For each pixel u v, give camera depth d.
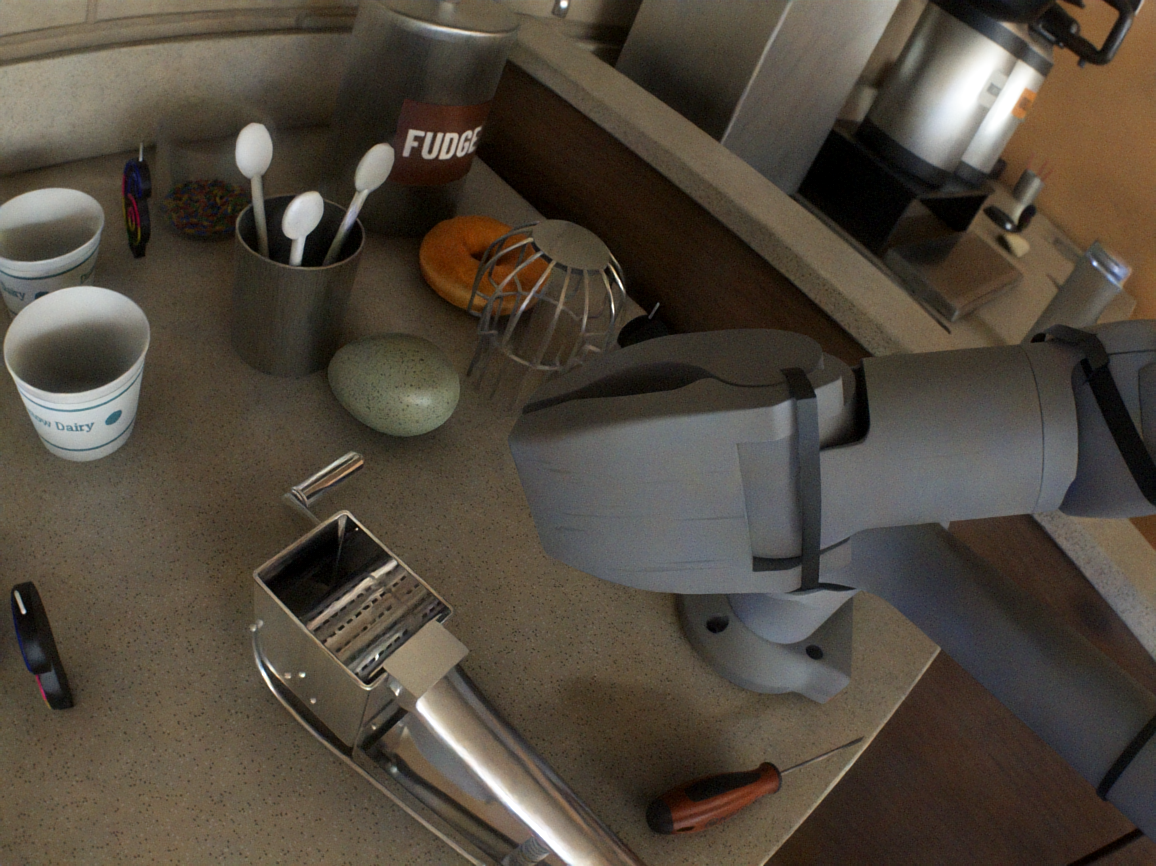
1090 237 1.808
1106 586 0.424
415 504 0.428
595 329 0.607
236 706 0.309
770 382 0.260
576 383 0.309
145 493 0.365
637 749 0.366
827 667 0.409
